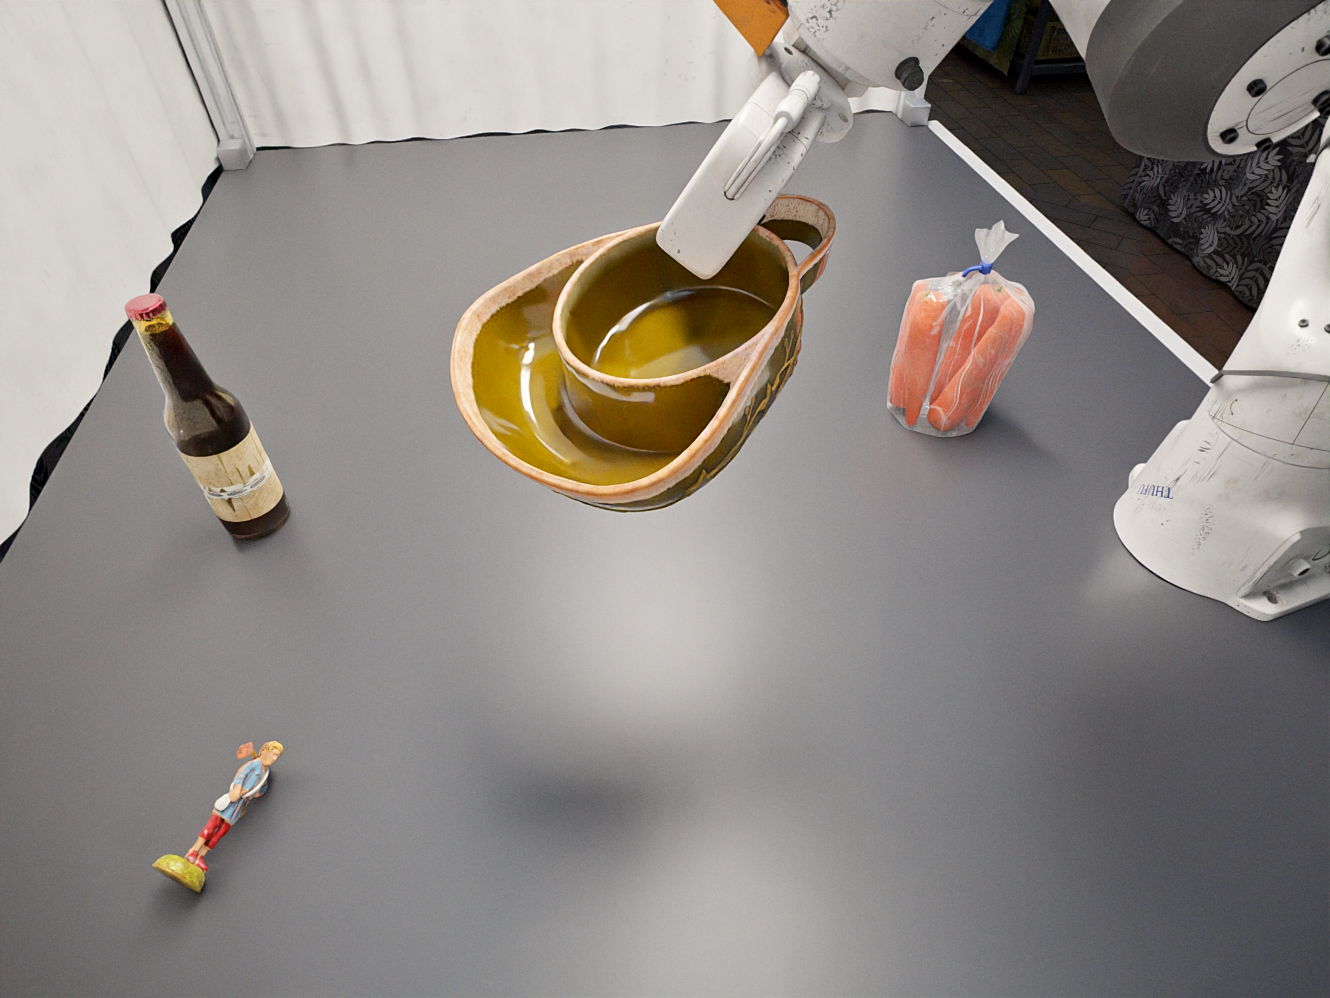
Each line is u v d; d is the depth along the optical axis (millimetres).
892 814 541
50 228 855
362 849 524
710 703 601
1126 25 296
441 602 670
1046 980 470
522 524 735
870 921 493
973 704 601
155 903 500
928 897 503
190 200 1182
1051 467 790
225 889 506
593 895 504
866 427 835
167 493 764
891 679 616
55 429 822
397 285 1043
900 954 480
